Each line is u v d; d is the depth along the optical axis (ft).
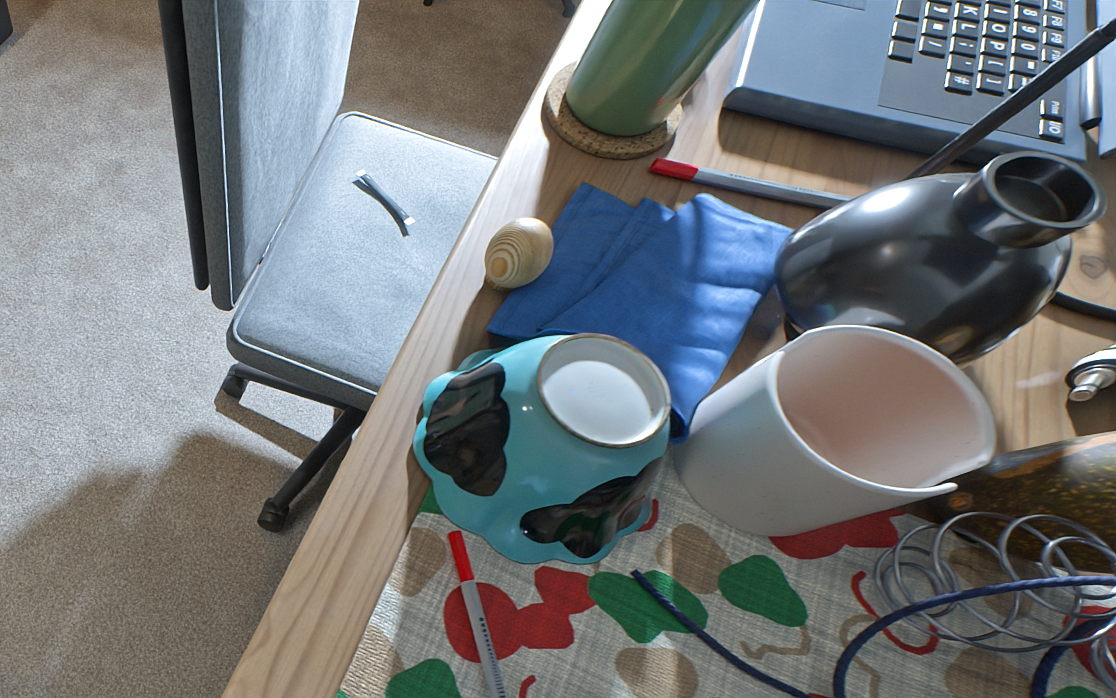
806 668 1.029
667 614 1.050
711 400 1.100
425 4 5.402
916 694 1.023
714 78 1.532
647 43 1.263
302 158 2.326
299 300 2.382
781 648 1.039
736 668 1.023
